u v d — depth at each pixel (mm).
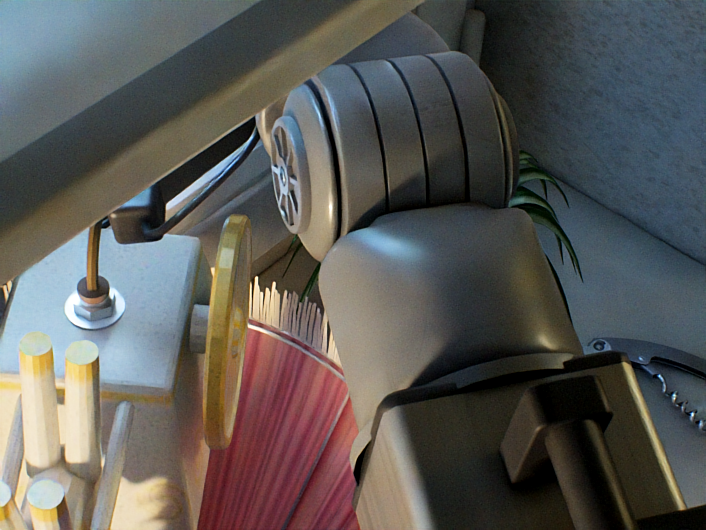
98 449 555
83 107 358
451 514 428
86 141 383
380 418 448
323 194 503
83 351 534
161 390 574
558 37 1125
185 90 398
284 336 790
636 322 1098
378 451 458
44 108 355
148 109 392
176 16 380
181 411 590
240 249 593
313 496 797
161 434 584
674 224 1145
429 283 471
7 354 581
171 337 591
